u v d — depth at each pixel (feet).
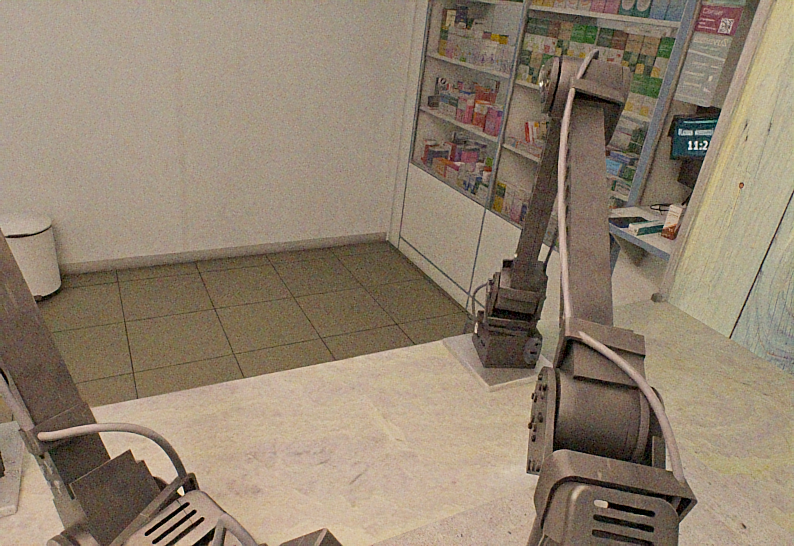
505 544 2.240
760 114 3.635
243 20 9.019
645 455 1.214
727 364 3.666
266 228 10.814
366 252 11.606
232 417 2.712
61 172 8.742
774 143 3.578
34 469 2.306
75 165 8.792
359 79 10.379
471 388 3.133
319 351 8.304
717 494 2.612
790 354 3.629
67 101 8.368
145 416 2.650
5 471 2.226
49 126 8.399
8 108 8.063
